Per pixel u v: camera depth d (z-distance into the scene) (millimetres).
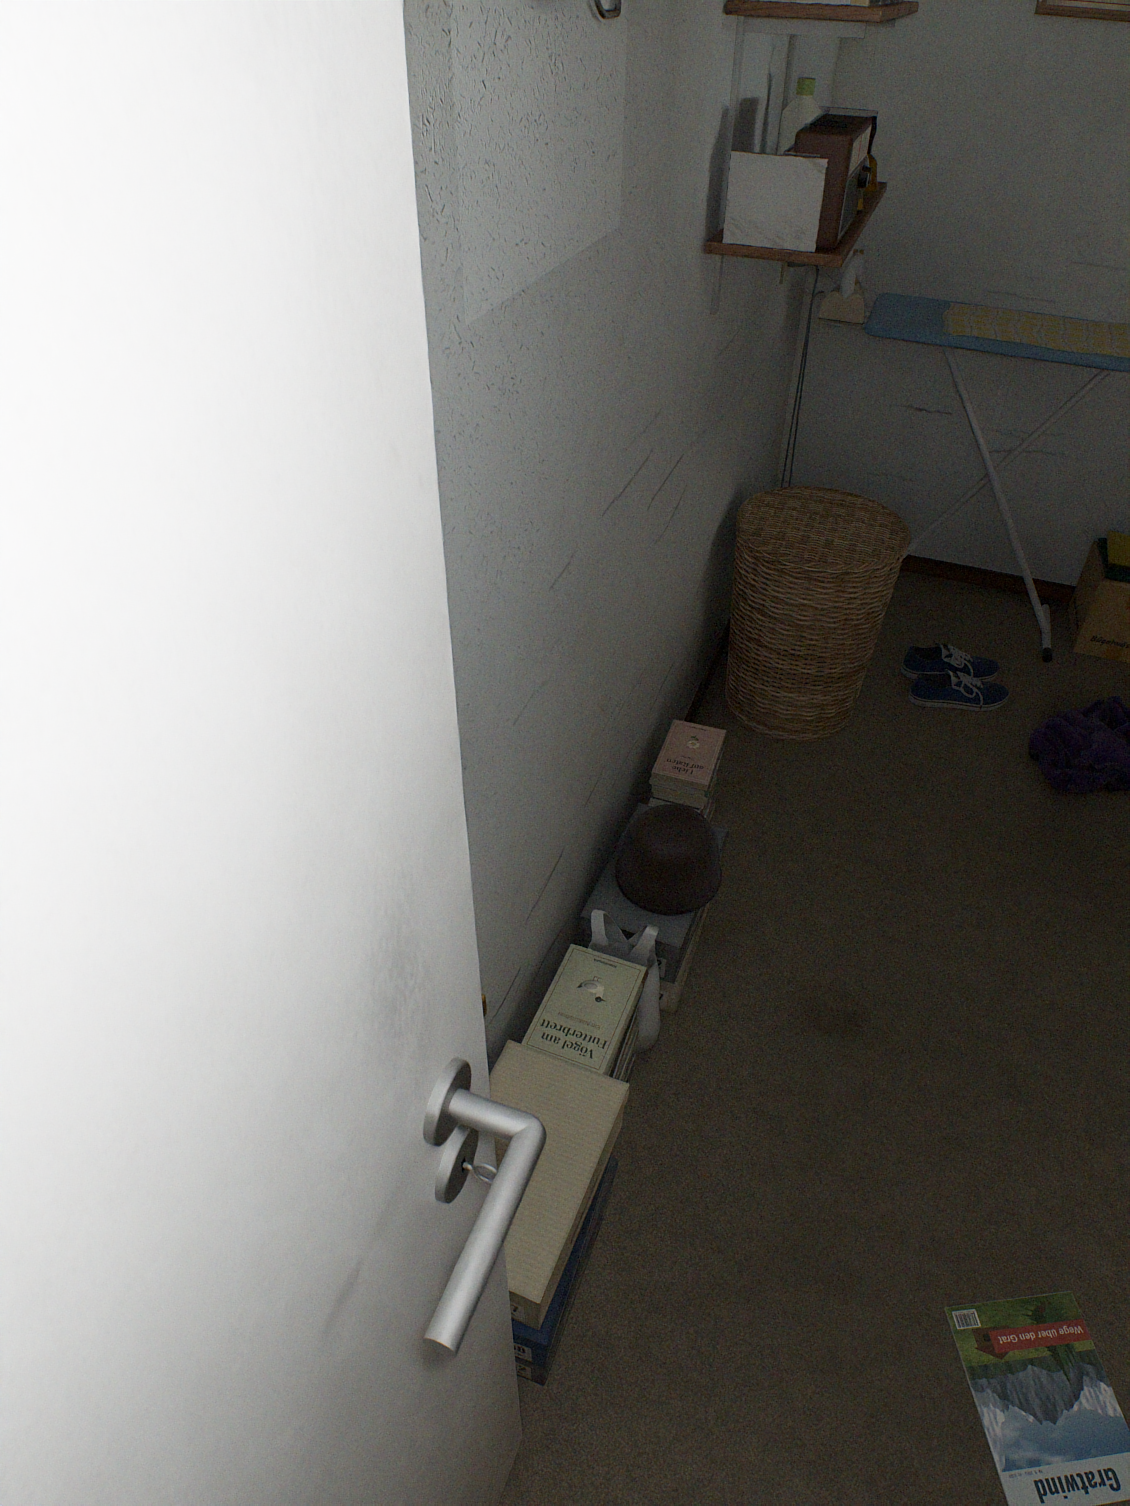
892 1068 1741
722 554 2392
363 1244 497
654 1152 1617
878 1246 1496
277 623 294
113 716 236
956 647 2787
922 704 2559
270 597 287
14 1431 256
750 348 2096
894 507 3011
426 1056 524
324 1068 402
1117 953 1940
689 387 1627
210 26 208
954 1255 1483
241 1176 353
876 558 2107
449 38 662
